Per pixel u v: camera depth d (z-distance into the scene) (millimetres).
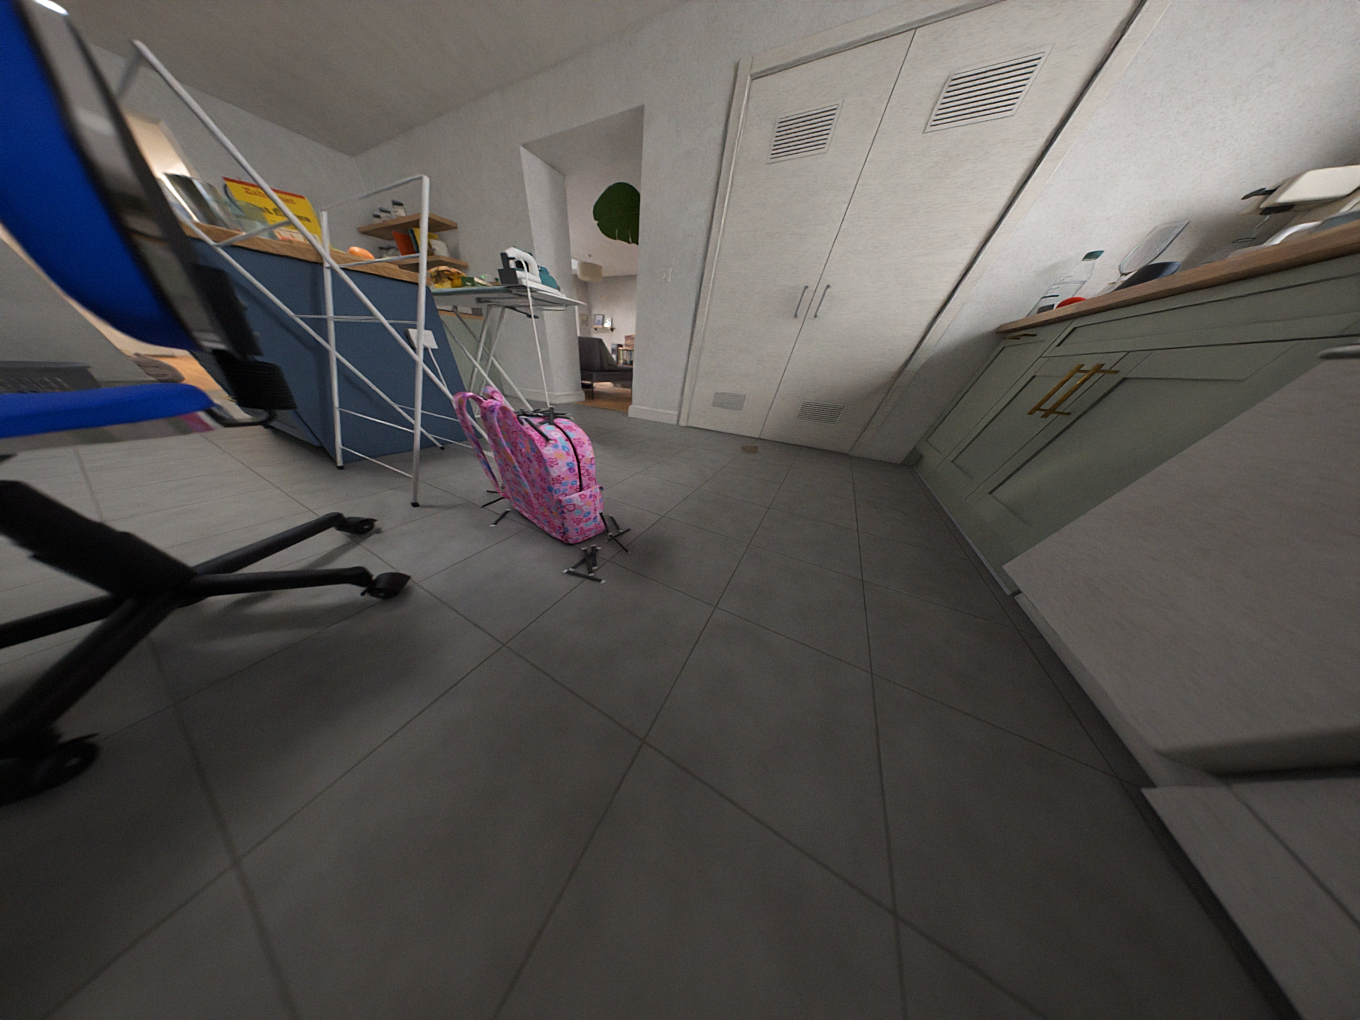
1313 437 351
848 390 1639
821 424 1804
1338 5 716
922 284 1289
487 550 740
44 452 1083
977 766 395
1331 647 281
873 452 1753
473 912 267
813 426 1832
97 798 315
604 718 417
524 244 2066
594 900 278
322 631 509
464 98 1703
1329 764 276
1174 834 335
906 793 364
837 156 1203
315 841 298
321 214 839
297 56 1519
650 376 2177
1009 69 940
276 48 1484
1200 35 798
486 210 2058
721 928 268
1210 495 410
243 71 1632
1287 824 281
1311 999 241
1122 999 250
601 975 244
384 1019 223
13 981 226
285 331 919
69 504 798
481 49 1413
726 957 256
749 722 424
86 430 316
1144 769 403
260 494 914
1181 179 913
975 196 1103
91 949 240
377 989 233
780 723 426
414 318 1166
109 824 299
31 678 414
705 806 341
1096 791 379
